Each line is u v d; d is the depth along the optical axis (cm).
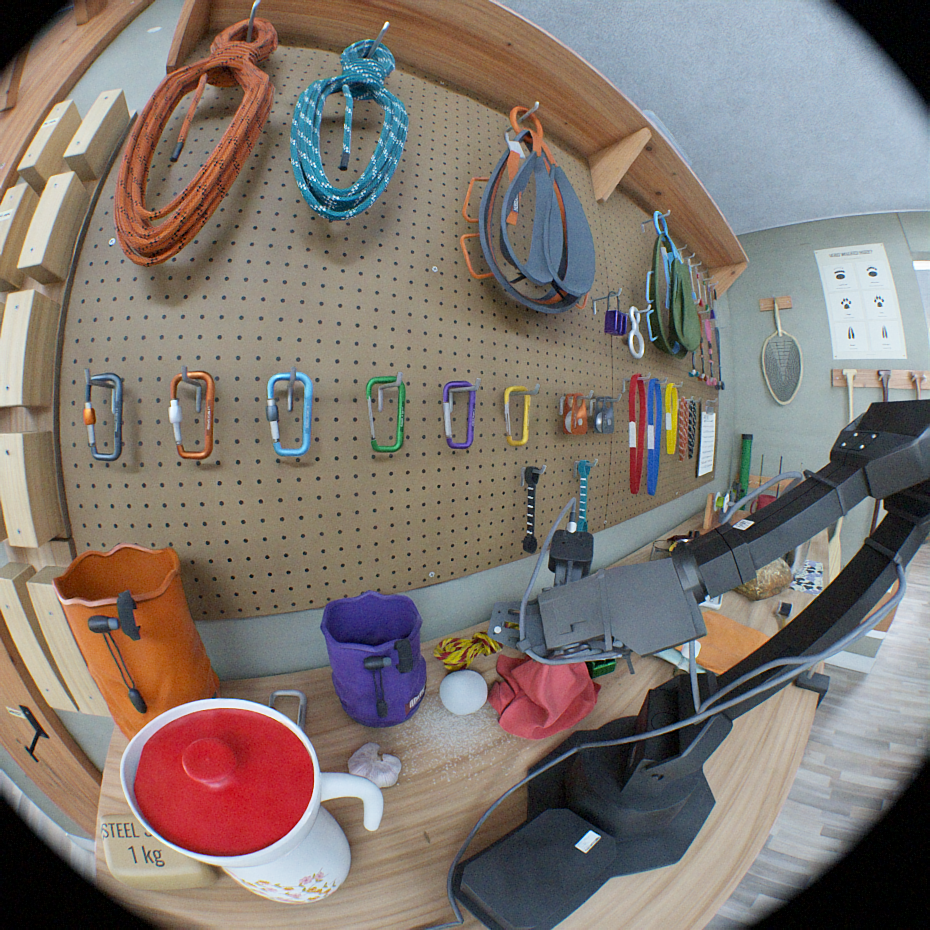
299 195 35.5
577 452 65.7
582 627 19.5
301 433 38.9
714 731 12.8
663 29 33.2
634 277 77.1
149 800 5.3
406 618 39.4
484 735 30.3
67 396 22.4
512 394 53.2
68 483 22.7
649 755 14.6
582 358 65.2
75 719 17.1
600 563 78.3
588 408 66.9
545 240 44.8
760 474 128.3
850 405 83.7
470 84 46.3
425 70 42.2
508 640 30.4
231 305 33.1
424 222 45.4
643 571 18.5
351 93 32.2
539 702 31.5
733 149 71.2
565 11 37.5
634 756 16.6
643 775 13.9
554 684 34.9
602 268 68.9
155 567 26.2
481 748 28.2
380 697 29.6
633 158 56.8
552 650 24.0
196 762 9.0
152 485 29.3
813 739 40.5
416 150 43.4
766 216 102.5
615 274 71.9
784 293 112.7
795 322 110.2
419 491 47.8
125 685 14.4
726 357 136.7
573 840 12.1
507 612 32.5
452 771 24.8
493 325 52.9
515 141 44.2
